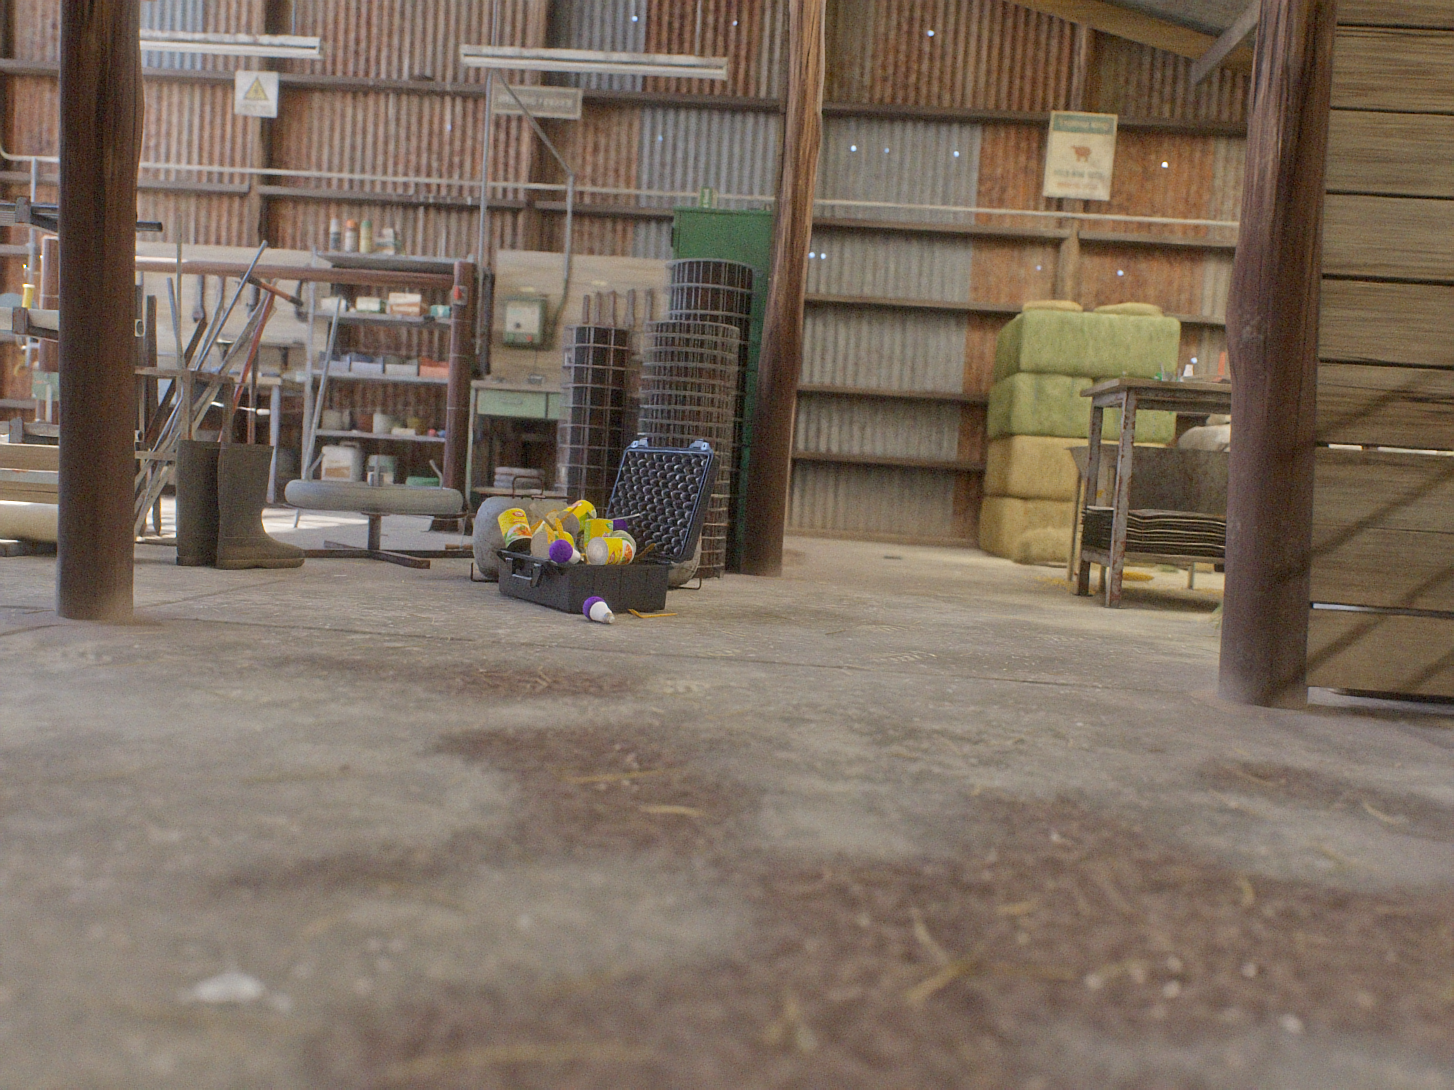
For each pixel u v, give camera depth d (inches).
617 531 125.47
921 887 41.61
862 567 203.11
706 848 44.44
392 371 286.54
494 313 298.97
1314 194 81.93
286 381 281.28
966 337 299.84
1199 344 297.70
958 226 292.69
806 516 304.76
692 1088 26.99
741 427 177.90
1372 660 84.72
